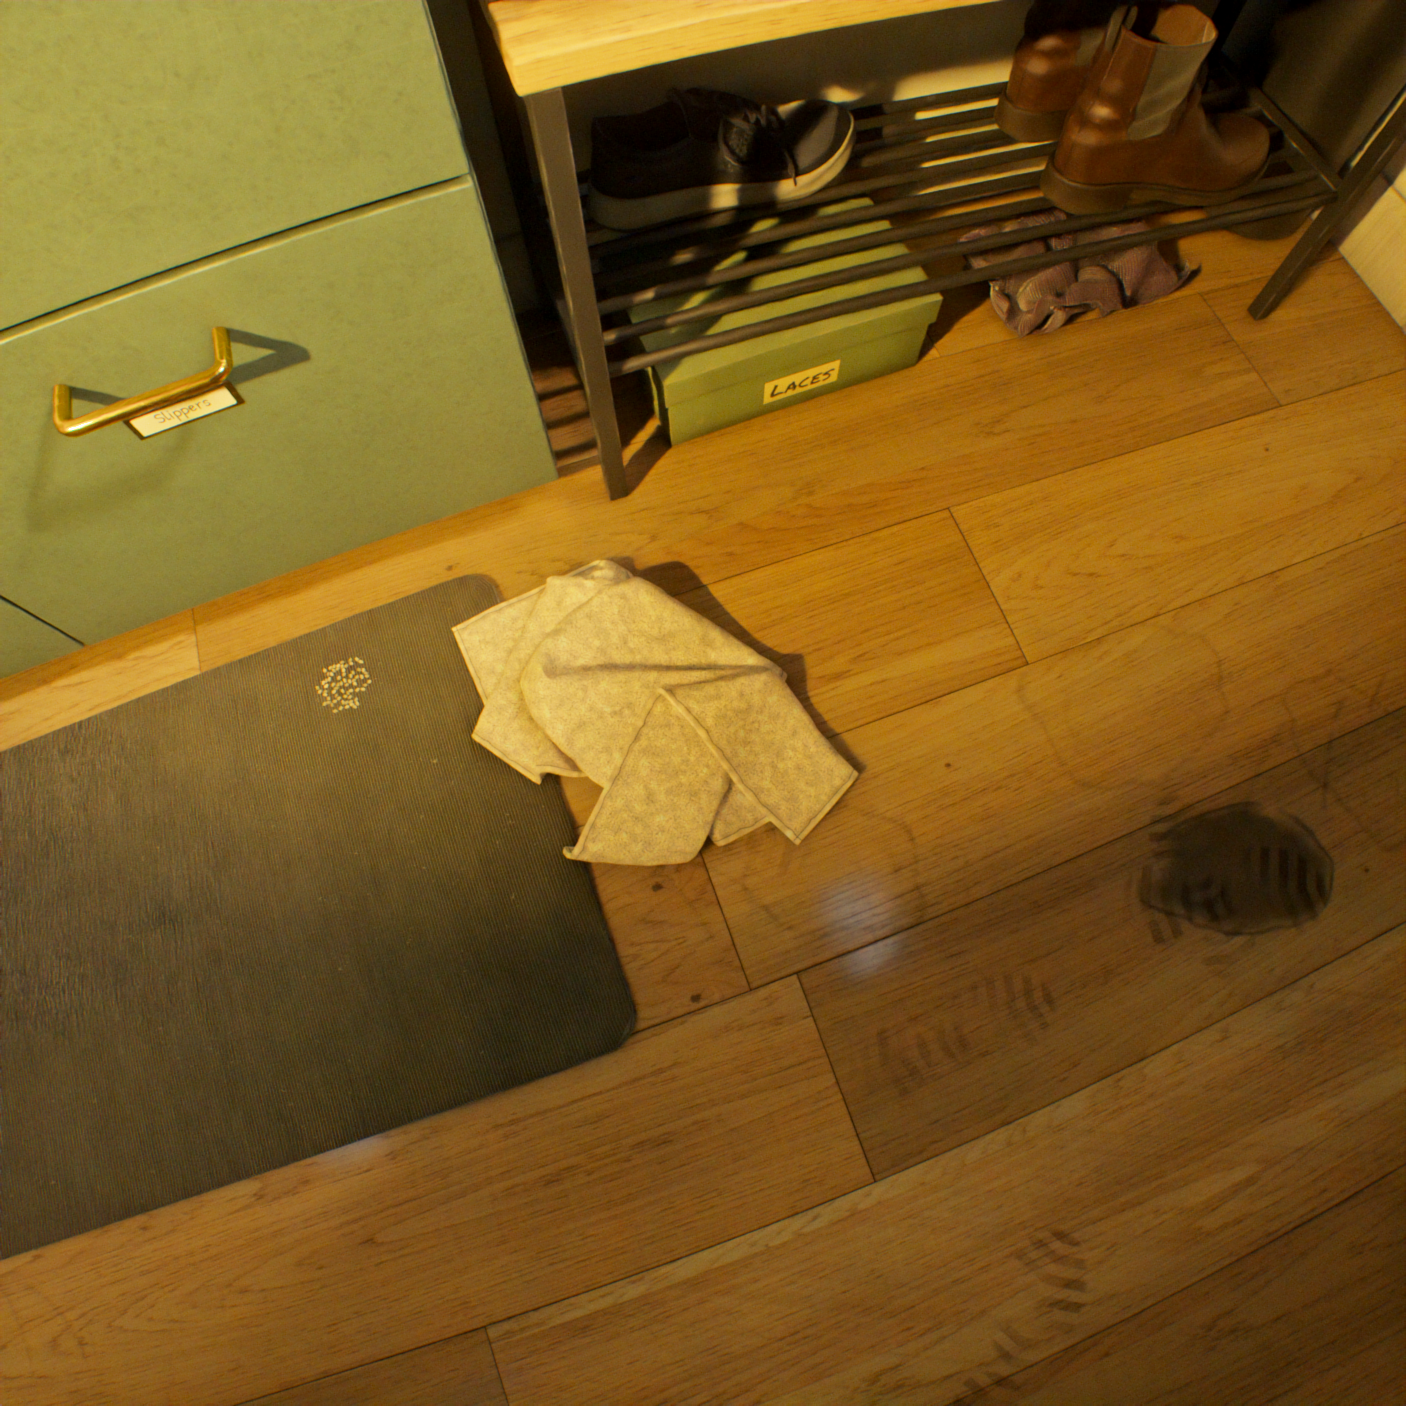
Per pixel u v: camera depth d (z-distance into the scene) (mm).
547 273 706
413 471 674
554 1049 658
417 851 710
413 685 761
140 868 703
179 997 666
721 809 706
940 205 971
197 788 728
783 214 824
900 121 853
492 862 707
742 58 729
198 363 496
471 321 554
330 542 716
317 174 417
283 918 689
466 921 690
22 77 320
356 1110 640
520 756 731
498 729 728
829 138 708
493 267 519
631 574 796
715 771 710
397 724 748
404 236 473
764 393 827
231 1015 662
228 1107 638
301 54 359
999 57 811
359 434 611
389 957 680
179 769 733
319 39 356
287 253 453
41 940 680
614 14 413
